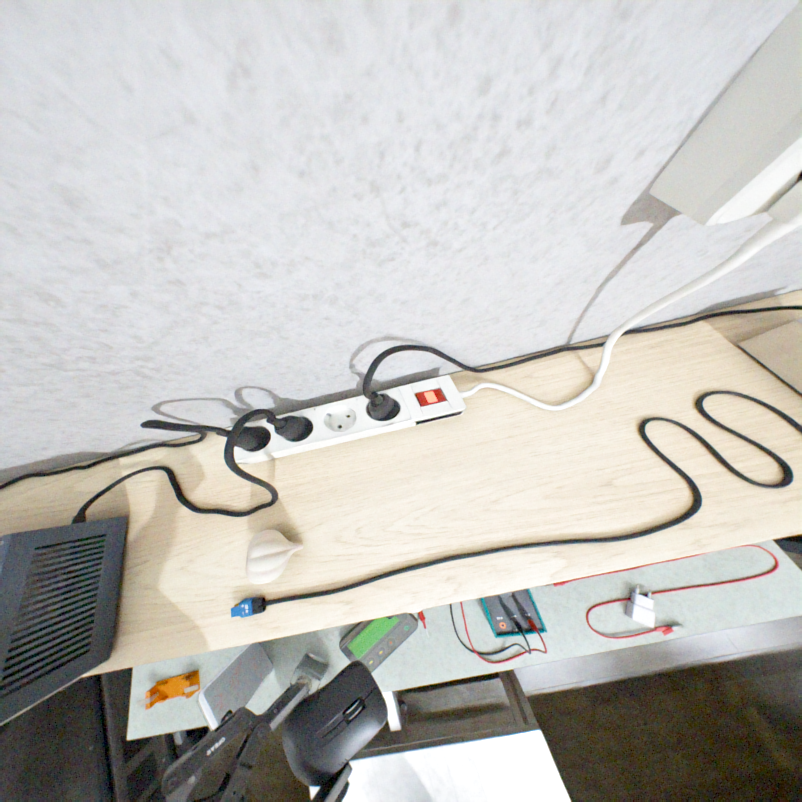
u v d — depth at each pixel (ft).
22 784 2.232
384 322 0.669
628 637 1.467
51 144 0.257
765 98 0.313
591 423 0.960
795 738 2.747
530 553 0.818
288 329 0.613
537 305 0.752
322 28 0.226
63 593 0.917
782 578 1.493
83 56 0.215
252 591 0.883
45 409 0.720
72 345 0.516
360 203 0.374
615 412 0.964
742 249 0.447
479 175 0.372
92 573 0.881
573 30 0.259
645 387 0.988
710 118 0.359
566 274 0.640
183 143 0.276
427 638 1.605
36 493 1.176
